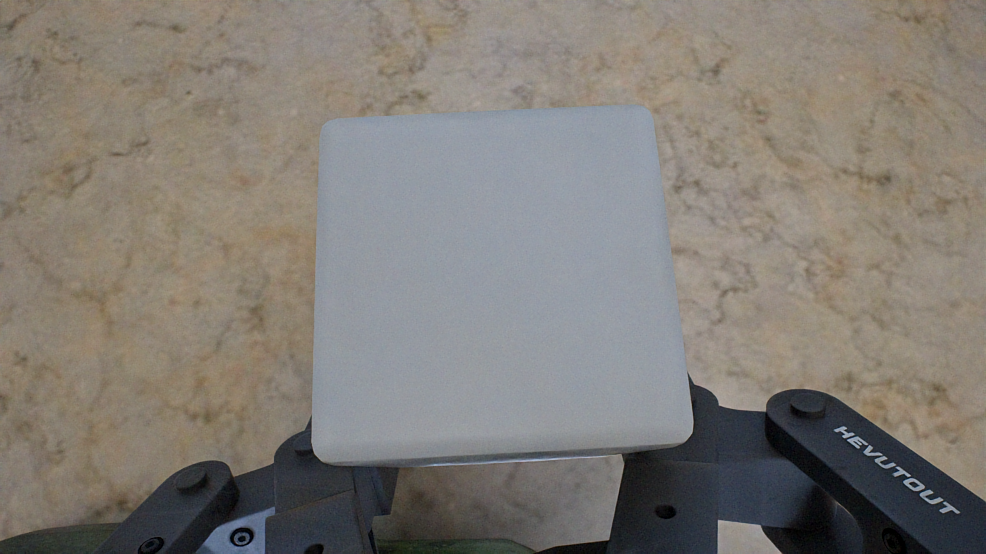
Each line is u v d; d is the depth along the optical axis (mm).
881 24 200
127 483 162
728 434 102
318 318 76
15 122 191
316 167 186
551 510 160
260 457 164
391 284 77
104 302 175
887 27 200
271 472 110
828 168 186
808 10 201
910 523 74
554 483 162
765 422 99
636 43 198
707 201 183
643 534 73
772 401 100
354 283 77
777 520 100
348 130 82
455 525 159
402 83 194
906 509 76
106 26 200
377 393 73
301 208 183
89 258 179
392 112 191
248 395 168
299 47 197
